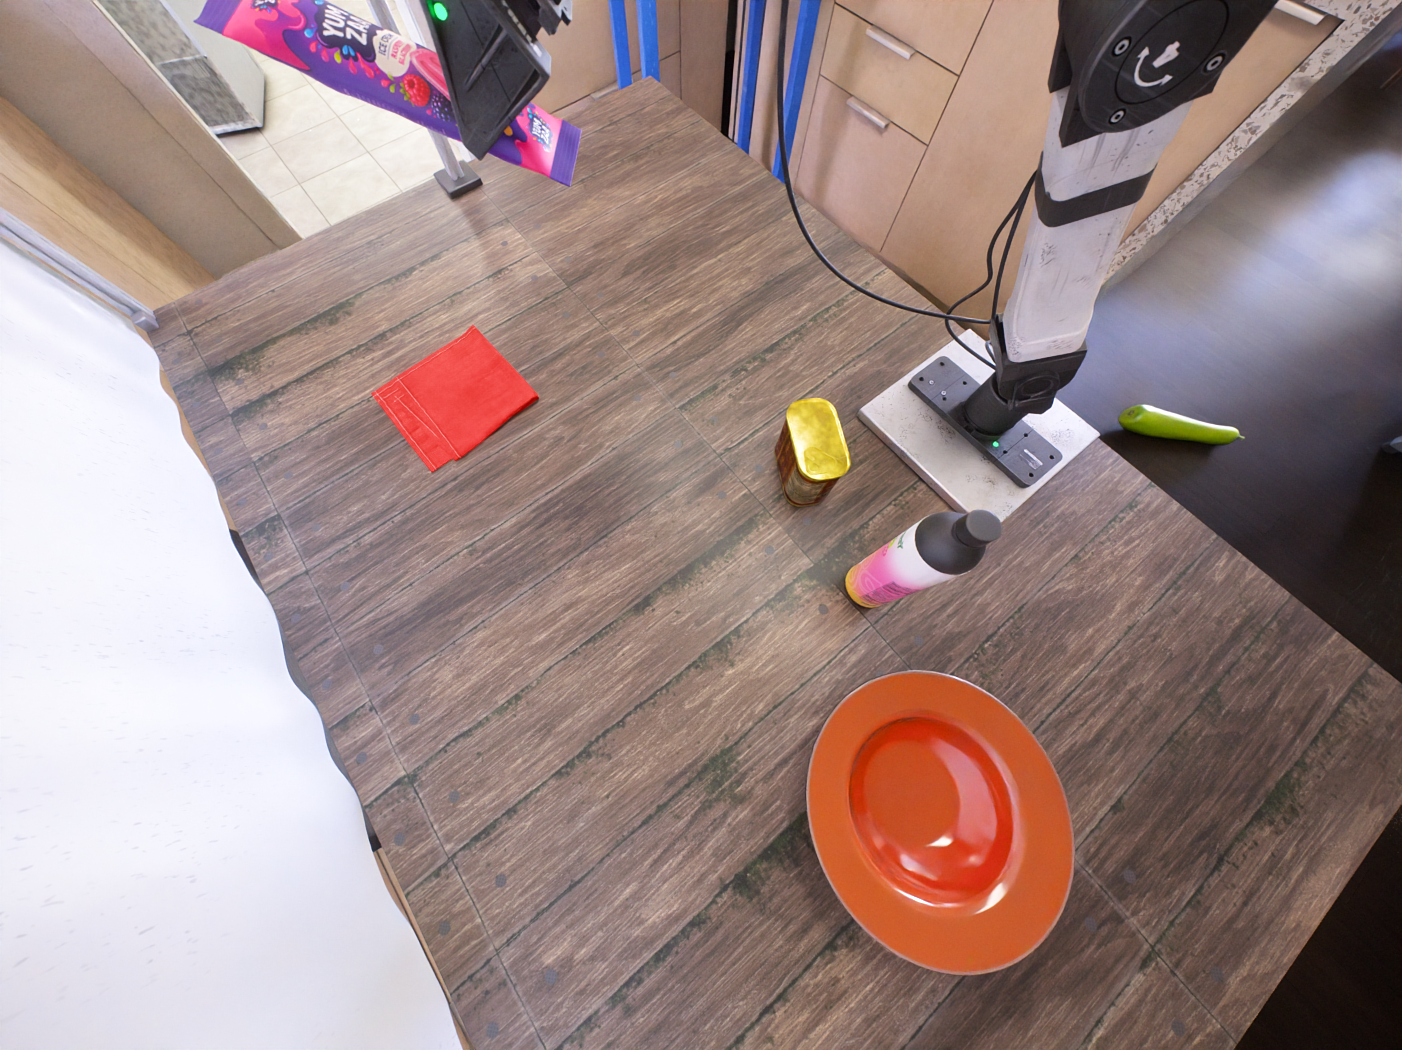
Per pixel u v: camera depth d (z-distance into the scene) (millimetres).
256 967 288
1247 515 1340
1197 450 1413
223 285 649
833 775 388
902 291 635
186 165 1345
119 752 291
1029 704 454
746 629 481
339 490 540
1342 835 415
